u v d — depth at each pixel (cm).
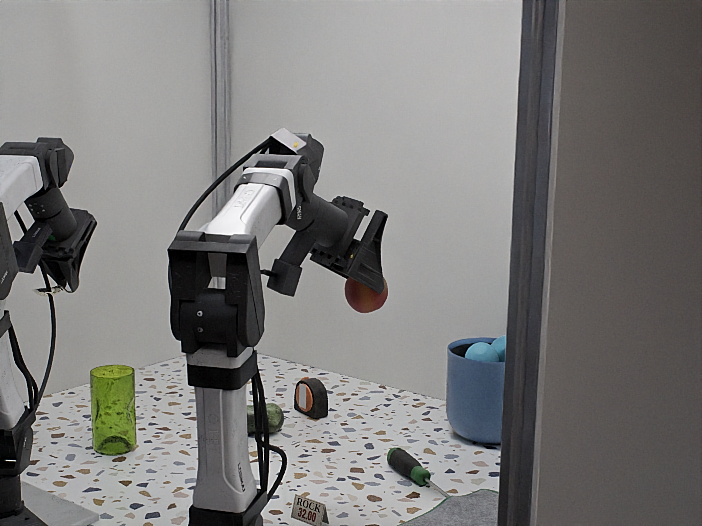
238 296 115.9
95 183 213.1
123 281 222.5
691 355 108.8
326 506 162.6
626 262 92.1
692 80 98.5
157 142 224.6
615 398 94.4
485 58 194.9
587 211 84.5
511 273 82.8
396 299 215.7
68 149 170.6
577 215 83.1
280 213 131.3
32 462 177.4
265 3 225.2
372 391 216.9
